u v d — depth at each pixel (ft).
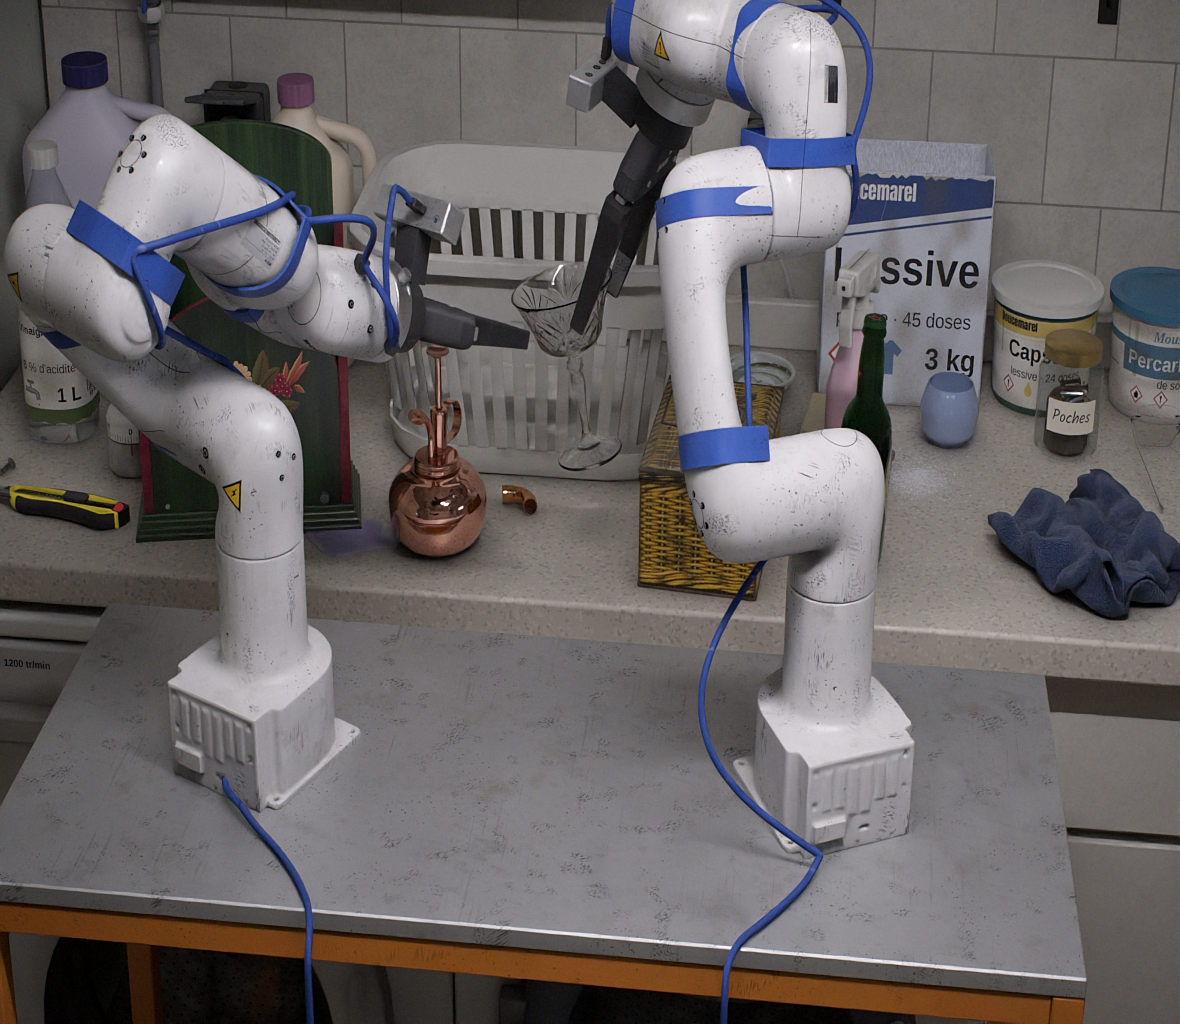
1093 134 8.718
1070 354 8.085
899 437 8.381
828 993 5.865
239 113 8.864
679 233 5.872
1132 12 8.535
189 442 6.232
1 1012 6.179
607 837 6.233
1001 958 5.822
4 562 7.510
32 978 7.917
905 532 7.770
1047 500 7.661
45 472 8.043
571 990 7.699
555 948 5.903
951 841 6.242
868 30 8.665
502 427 7.981
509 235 8.698
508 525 7.768
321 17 8.874
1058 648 7.209
